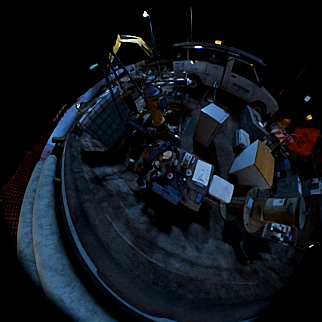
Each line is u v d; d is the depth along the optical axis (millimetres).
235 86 1401
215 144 1678
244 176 952
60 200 382
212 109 1013
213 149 1644
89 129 920
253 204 542
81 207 391
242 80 1016
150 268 291
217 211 1186
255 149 750
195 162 861
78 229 241
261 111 1232
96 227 376
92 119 901
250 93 1144
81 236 220
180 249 628
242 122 1523
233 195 1174
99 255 193
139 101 3119
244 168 881
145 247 501
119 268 190
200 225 958
